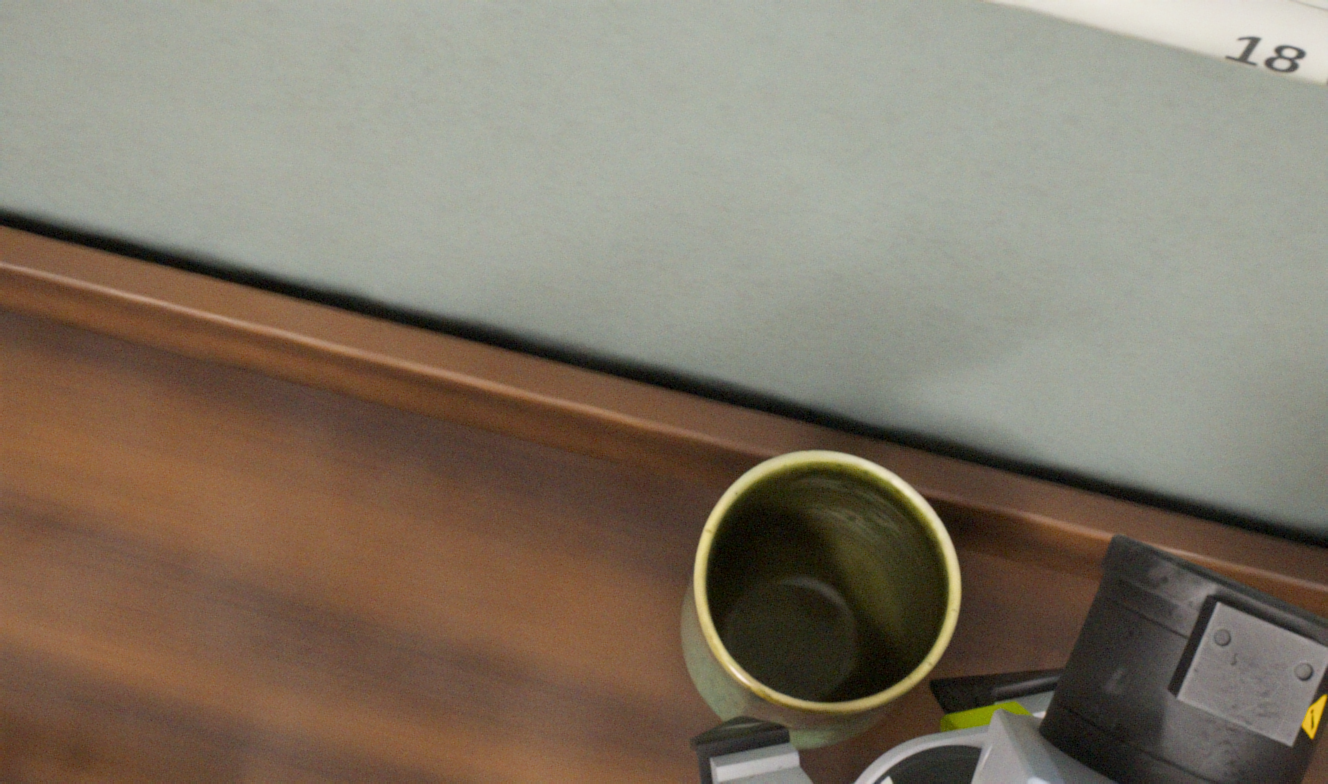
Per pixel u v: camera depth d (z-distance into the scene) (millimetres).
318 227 555
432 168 495
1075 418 550
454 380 576
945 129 408
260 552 602
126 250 616
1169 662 334
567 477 616
